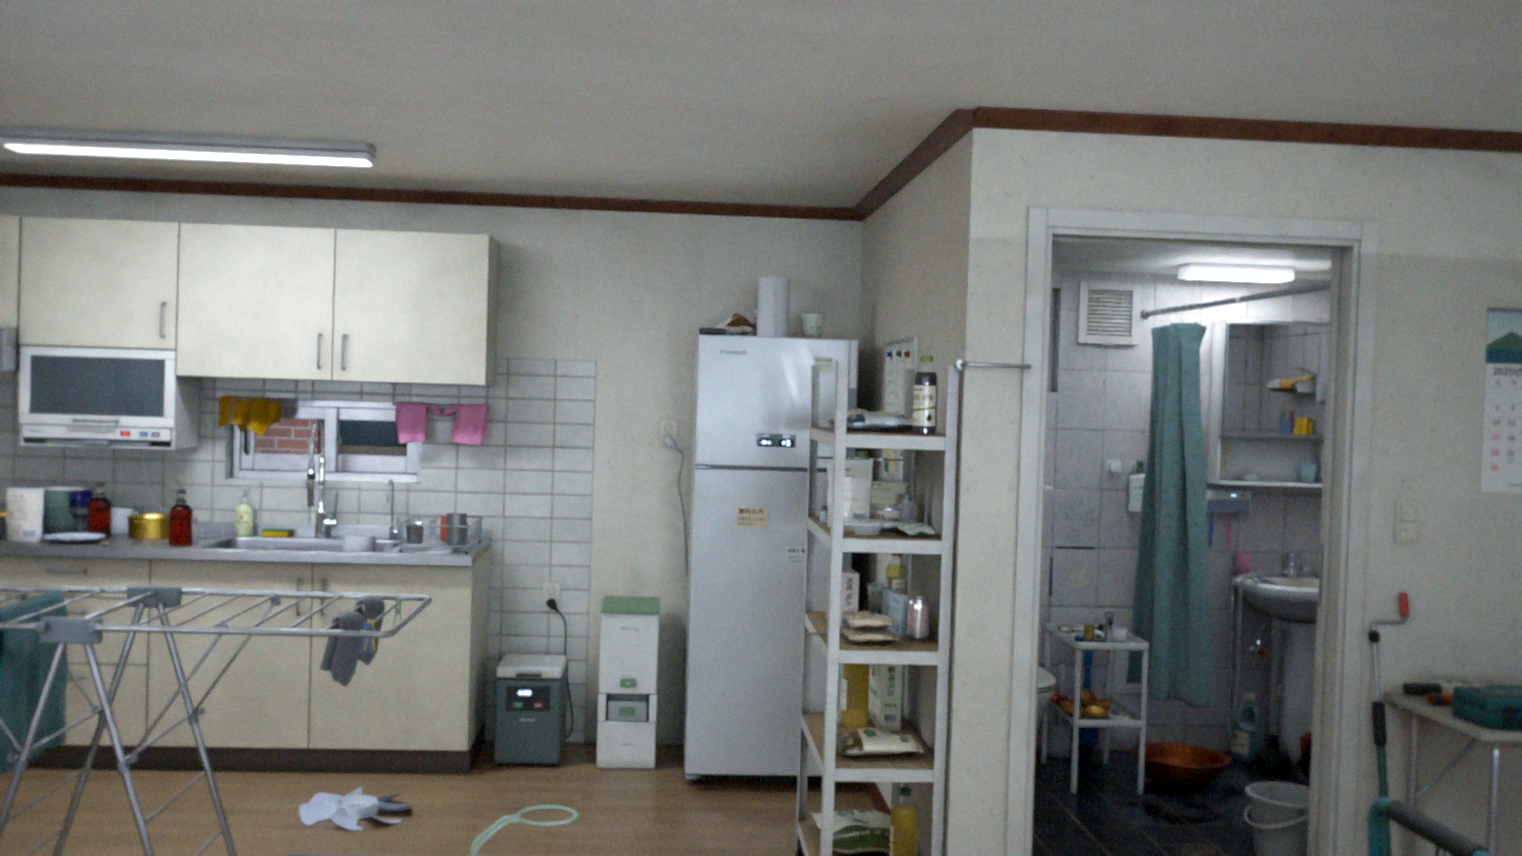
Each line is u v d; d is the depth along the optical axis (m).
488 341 5.589
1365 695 3.951
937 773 3.902
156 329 5.449
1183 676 5.543
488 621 5.882
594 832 4.729
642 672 5.521
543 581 5.894
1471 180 3.936
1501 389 3.952
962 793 3.878
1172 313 5.763
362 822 4.756
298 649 5.289
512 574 5.884
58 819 4.682
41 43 3.404
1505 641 3.976
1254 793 4.623
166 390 5.463
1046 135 3.850
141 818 3.214
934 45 3.152
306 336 5.489
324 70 3.604
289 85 3.801
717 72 3.487
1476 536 3.962
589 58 3.382
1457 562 3.960
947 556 3.889
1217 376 5.985
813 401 4.535
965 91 3.611
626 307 5.890
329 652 3.343
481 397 5.859
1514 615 3.975
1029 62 3.282
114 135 4.593
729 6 2.888
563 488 5.890
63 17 3.147
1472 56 3.095
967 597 3.866
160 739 5.262
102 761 5.308
